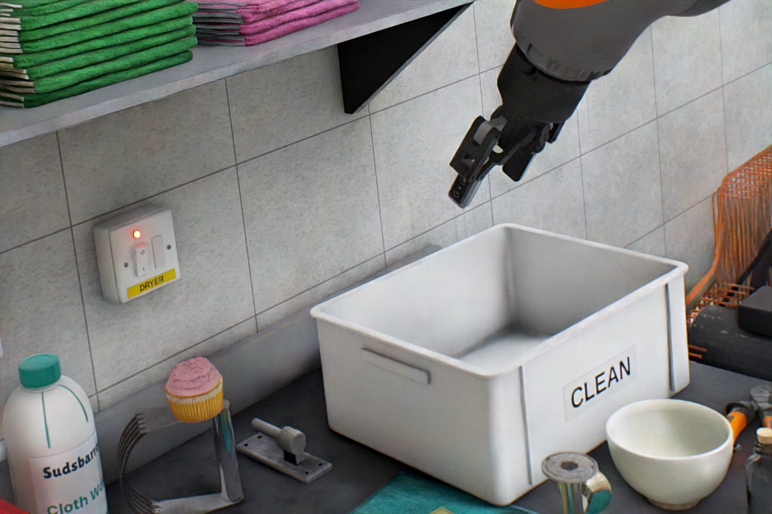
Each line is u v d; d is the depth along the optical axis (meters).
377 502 1.292
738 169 2.278
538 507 1.250
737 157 2.438
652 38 2.196
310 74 1.613
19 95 1.065
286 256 1.598
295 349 1.589
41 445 1.143
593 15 1.014
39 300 1.344
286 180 1.592
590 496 1.164
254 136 1.550
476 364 1.565
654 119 2.214
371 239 1.710
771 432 1.149
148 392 1.433
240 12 1.215
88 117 1.035
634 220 2.183
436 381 1.288
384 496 1.301
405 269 1.522
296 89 1.596
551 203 2.005
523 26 1.068
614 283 1.513
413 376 1.306
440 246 1.783
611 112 2.115
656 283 1.391
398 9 1.321
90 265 1.388
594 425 1.338
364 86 1.622
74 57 1.083
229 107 1.519
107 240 1.368
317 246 1.637
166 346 1.469
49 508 1.153
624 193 2.156
